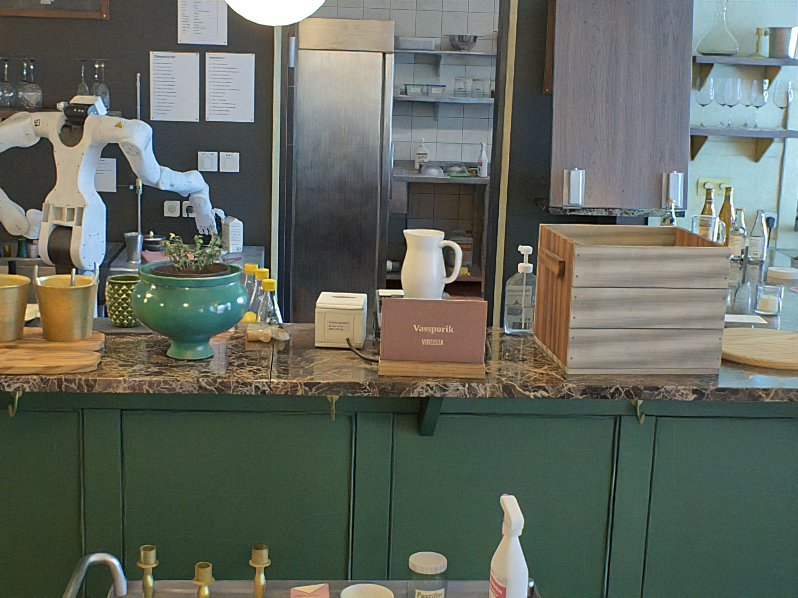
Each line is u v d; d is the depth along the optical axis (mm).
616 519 2719
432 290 2513
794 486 2742
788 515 2756
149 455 2614
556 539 2725
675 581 2769
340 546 2690
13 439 2584
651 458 2695
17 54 5133
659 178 5110
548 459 2684
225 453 2626
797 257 5438
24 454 2593
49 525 2630
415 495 2678
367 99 6530
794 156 5462
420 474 2669
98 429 2586
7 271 4848
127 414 2591
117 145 5243
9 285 2561
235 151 5286
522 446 2673
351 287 6739
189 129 5251
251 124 5266
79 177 4417
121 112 5209
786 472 2733
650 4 5083
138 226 5297
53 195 4460
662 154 5108
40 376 2304
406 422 2642
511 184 5407
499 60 5313
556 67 5060
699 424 2693
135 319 2687
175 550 2664
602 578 2754
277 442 2629
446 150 9308
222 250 5090
